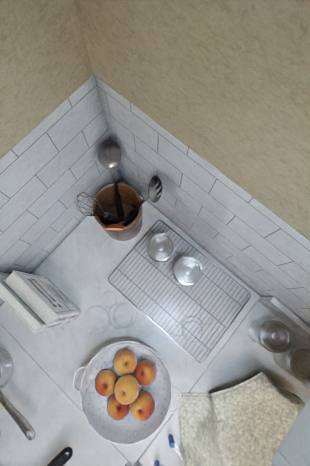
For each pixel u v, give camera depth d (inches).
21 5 13.86
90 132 25.79
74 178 29.00
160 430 31.97
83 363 33.68
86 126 24.69
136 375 29.91
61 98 20.13
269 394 29.02
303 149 12.56
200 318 34.91
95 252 37.04
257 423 29.00
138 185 35.74
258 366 33.52
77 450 31.45
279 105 11.67
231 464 27.49
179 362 33.67
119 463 31.13
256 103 12.43
